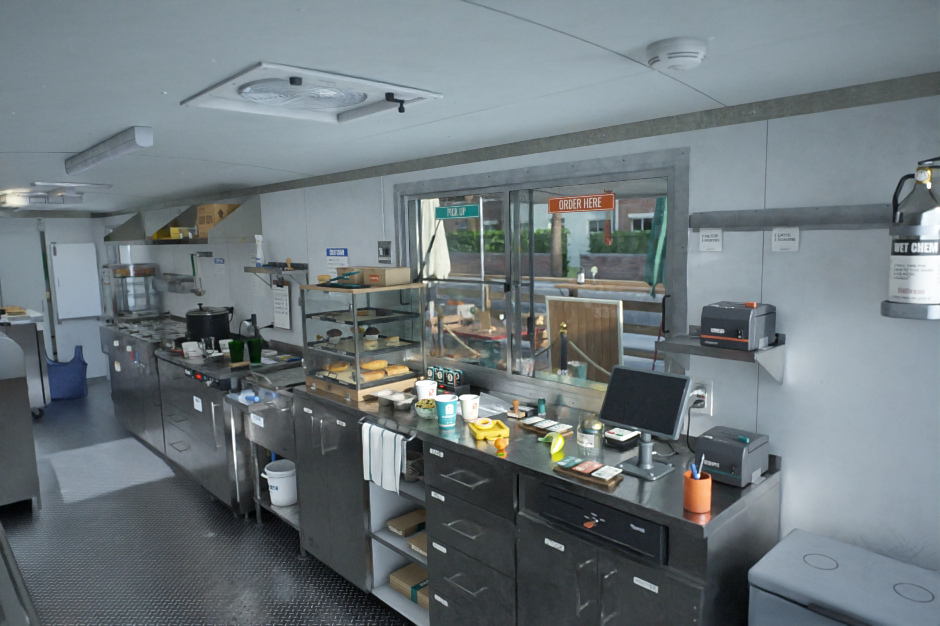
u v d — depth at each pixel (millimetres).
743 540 1672
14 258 6755
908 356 1574
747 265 1847
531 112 2017
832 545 1651
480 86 1732
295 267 3884
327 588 2895
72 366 6509
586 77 1632
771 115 1751
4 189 4450
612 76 1618
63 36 1145
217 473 3609
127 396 5097
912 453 1589
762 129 1775
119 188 4602
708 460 1760
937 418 1542
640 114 1976
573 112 1996
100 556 3233
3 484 3679
